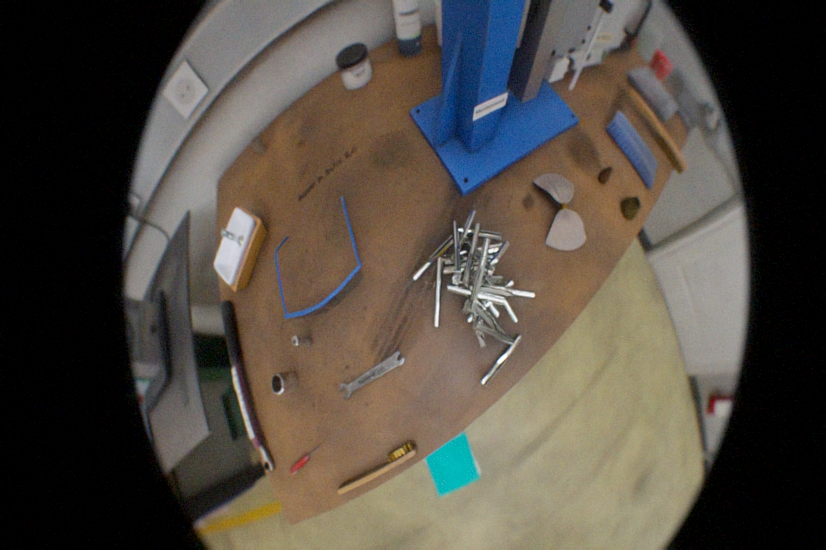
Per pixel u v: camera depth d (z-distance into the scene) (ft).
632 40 1.385
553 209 1.102
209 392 2.060
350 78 1.268
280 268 1.071
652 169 1.166
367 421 0.900
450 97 0.916
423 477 3.300
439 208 1.113
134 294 0.895
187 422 0.696
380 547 2.933
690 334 3.052
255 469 2.139
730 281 1.731
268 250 1.099
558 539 2.801
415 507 3.160
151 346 0.641
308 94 1.397
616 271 3.998
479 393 0.919
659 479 2.745
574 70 1.420
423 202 1.123
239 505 2.896
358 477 0.825
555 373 3.623
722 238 1.787
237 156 1.315
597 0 0.523
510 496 3.146
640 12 0.988
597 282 1.008
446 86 0.873
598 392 3.475
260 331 0.994
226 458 1.829
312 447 0.865
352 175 1.178
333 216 1.125
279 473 0.820
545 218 1.091
